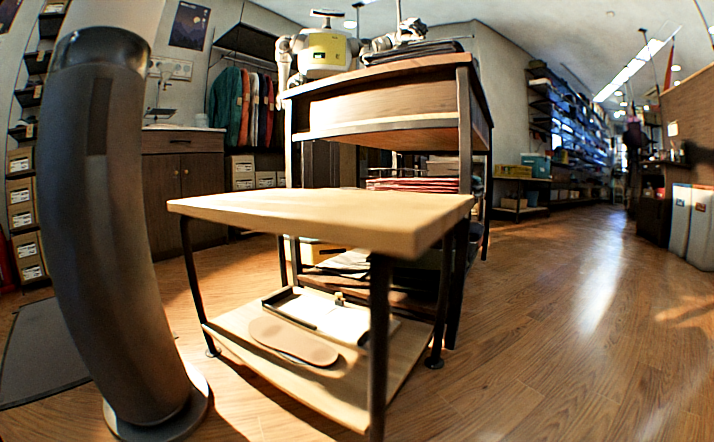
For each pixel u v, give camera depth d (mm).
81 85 176
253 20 2047
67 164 187
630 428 216
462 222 604
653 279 827
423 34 706
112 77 222
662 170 1229
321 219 264
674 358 308
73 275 206
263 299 677
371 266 265
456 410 447
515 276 1162
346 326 607
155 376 313
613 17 1313
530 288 1012
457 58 521
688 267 804
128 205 305
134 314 299
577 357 520
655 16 822
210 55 1748
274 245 1781
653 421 185
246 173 1875
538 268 1237
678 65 1228
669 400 199
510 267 1288
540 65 2679
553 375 484
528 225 2402
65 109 166
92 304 229
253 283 1128
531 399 428
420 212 298
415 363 503
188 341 637
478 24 2386
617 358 448
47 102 139
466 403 463
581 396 380
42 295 541
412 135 910
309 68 1244
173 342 406
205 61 1746
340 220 253
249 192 710
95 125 217
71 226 204
